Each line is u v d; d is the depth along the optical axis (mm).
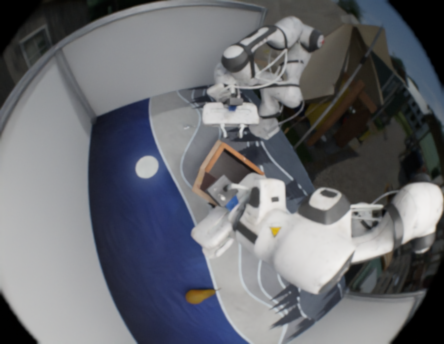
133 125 879
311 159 1945
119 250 589
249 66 406
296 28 335
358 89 943
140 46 613
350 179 1902
